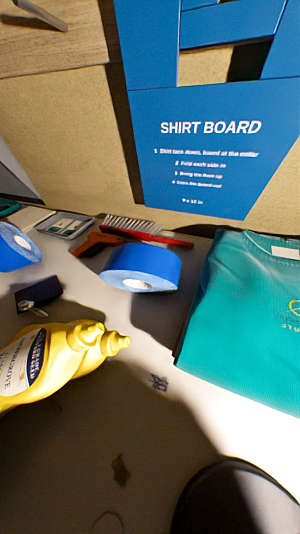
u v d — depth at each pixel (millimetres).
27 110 325
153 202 371
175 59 173
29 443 207
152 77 191
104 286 363
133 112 229
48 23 184
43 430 214
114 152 342
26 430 215
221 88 180
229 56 185
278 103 175
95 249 423
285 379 158
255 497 162
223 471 175
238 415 212
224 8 139
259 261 276
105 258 422
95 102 272
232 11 139
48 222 533
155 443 200
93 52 208
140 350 271
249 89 174
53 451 201
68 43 209
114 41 194
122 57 185
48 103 299
